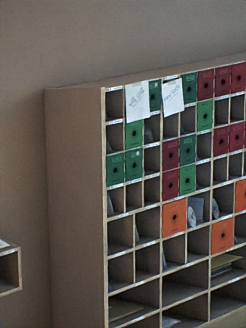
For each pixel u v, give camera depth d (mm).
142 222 3845
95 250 3627
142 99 3518
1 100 3586
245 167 4129
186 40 4162
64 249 3805
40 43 3643
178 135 3704
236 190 4012
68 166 3655
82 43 3779
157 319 3902
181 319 4176
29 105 3679
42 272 3930
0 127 3613
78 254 3730
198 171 3943
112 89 3416
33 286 3916
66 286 3852
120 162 3525
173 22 4084
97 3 3781
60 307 3924
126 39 3929
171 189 3744
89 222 3620
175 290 4092
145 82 3508
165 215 3757
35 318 3966
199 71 3688
